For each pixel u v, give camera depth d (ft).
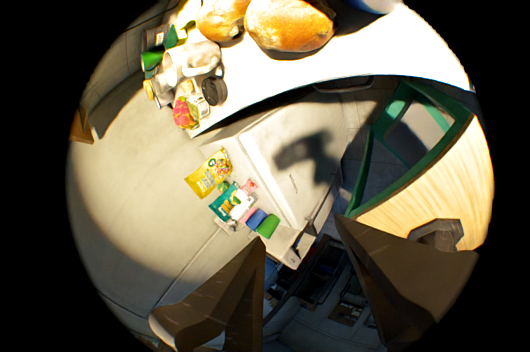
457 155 0.221
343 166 4.008
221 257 2.684
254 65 0.531
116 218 0.974
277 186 1.384
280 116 1.280
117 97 0.685
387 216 0.822
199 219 2.284
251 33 0.269
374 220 0.946
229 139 1.226
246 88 0.674
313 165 1.863
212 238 2.478
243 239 3.136
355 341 3.372
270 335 5.211
